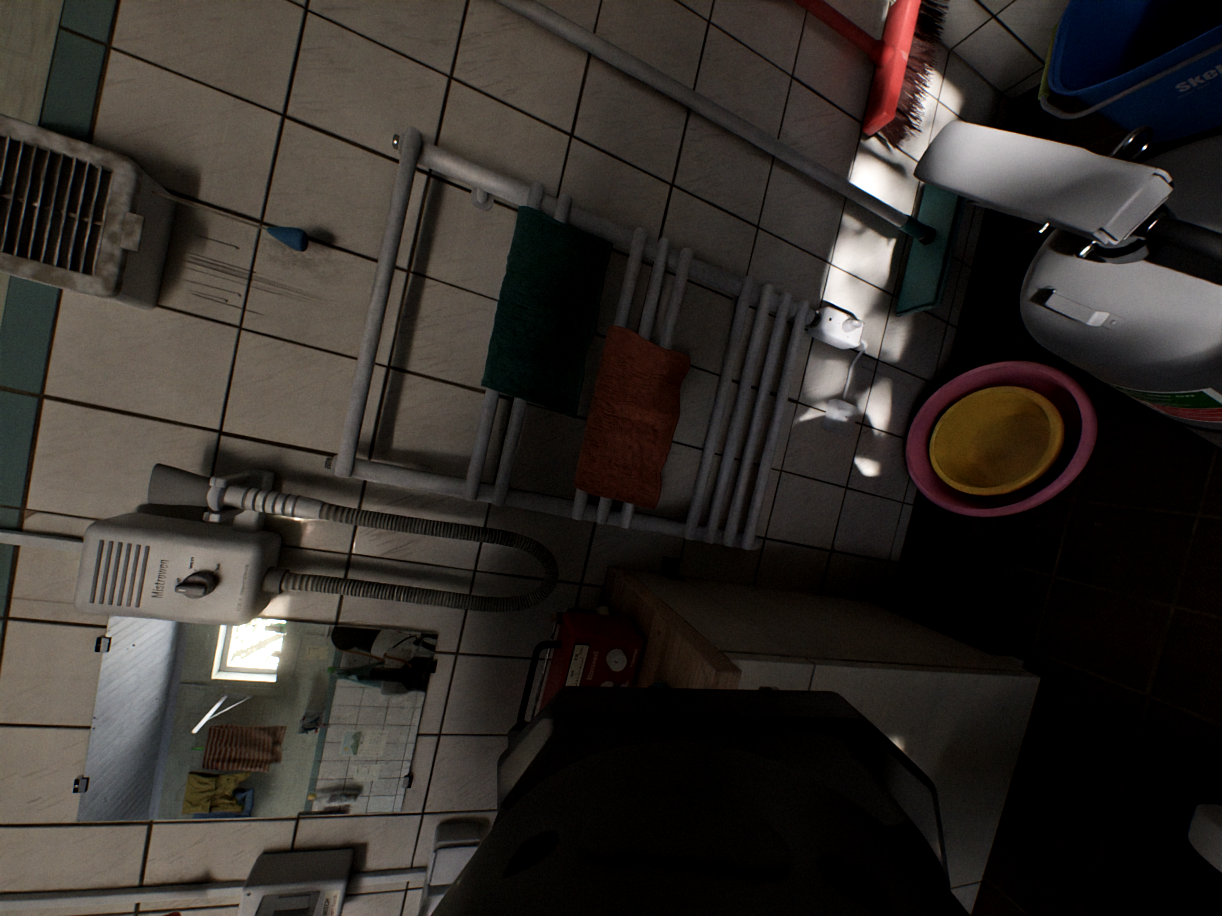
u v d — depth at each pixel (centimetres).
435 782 77.1
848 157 91.4
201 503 55.2
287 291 62.6
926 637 83.4
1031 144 34.5
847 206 92.5
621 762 6.2
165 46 55.4
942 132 40.7
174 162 57.0
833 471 99.0
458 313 70.2
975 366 101.5
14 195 47.3
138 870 63.8
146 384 58.5
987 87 102.3
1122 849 65.5
